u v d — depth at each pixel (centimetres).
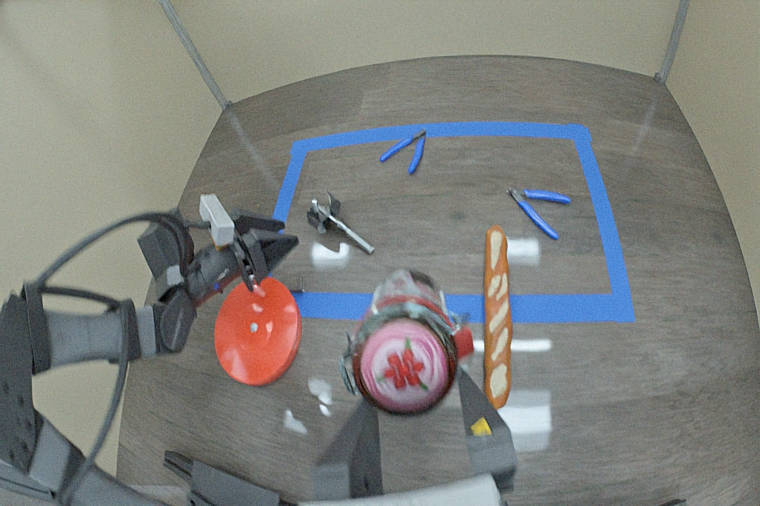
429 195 55.3
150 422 48.7
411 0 60.6
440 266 49.5
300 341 49.3
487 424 15.7
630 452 31.9
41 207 30.3
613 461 32.3
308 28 67.8
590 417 35.7
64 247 37.5
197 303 38.3
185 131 73.0
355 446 18.2
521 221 49.7
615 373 37.0
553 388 38.7
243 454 43.3
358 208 57.4
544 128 56.8
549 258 46.1
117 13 38.0
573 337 40.7
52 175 32.2
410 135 62.4
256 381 44.9
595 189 49.0
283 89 82.7
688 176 45.4
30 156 25.2
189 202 71.9
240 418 45.9
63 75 28.7
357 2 61.7
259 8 61.3
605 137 53.2
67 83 30.6
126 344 19.9
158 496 41.9
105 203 48.5
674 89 53.3
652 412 33.0
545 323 42.5
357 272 52.1
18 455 7.2
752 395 25.7
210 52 70.6
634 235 44.0
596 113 56.3
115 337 22.5
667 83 55.9
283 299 50.2
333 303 50.7
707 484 24.5
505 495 34.6
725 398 28.5
